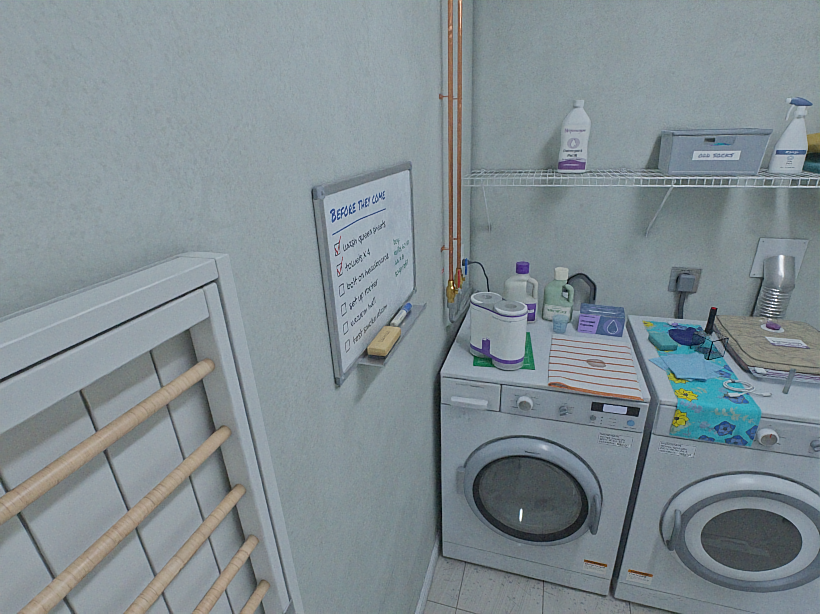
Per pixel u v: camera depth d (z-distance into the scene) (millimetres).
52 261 318
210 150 458
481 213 2066
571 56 1722
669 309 1982
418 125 1162
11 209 290
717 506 1375
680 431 1347
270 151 557
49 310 298
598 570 1670
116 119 356
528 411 1485
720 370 1465
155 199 398
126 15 356
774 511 1324
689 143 1494
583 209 1927
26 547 308
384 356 880
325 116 684
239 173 504
